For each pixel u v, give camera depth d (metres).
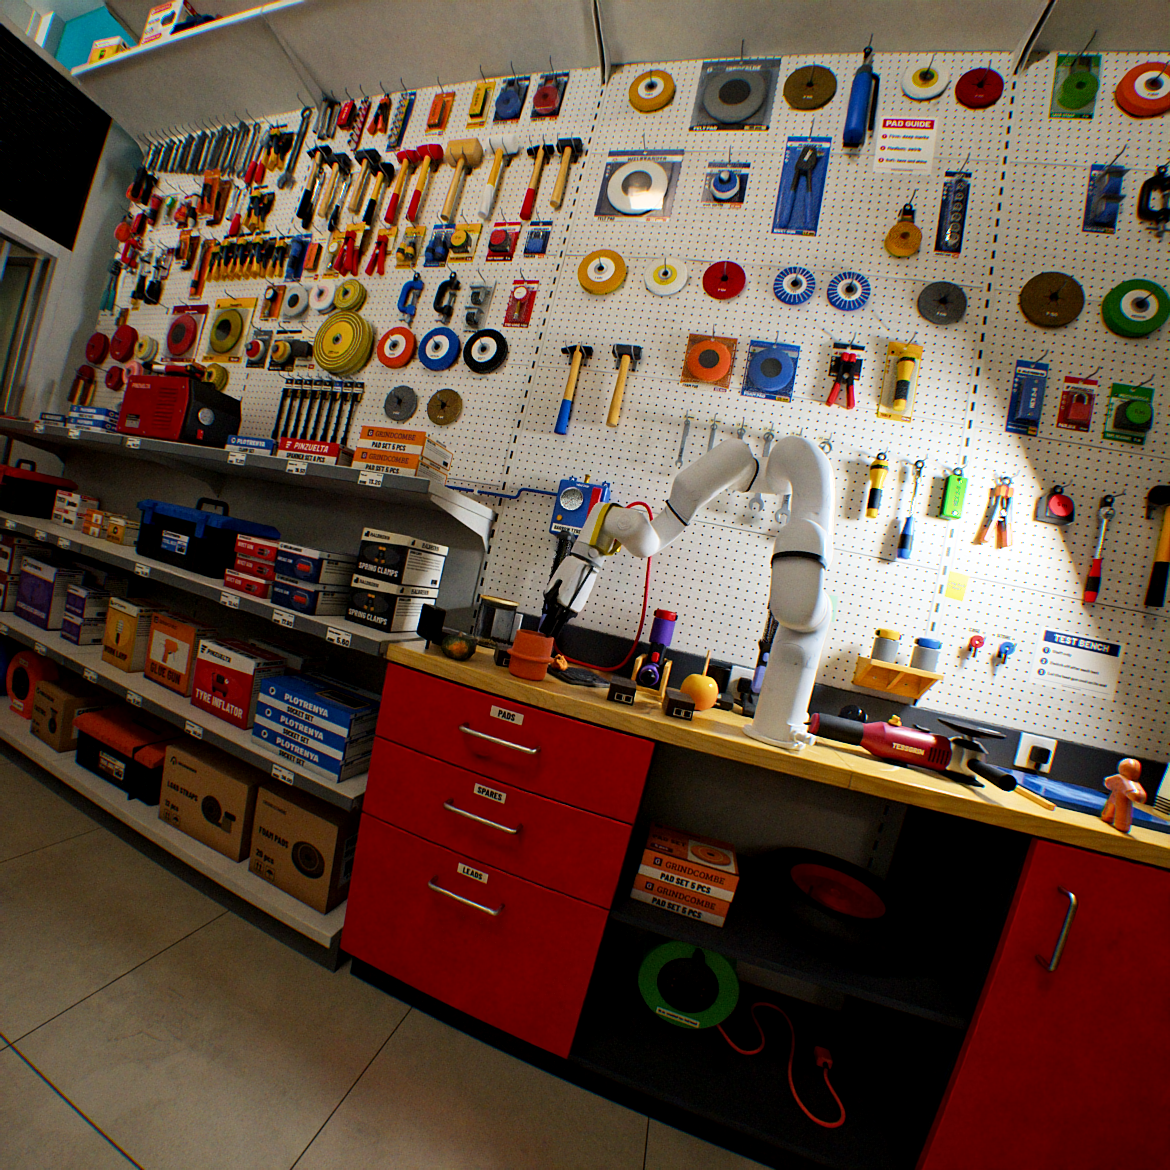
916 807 1.106
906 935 0.846
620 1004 1.085
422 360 1.566
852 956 0.826
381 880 1.040
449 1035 1.019
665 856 0.957
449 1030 1.032
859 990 0.787
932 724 1.122
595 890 0.910
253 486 1.783
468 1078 0.925
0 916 0.976
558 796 0.939
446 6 1.366
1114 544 1.045
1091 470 1.065
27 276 2.005
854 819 1.187
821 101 1.260
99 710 1.504
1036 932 0.700
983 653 1.121
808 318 1.272
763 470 1.038
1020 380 1.113
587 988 0.907
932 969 0.865
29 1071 0.713
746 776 1.269
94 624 1.551
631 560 1.381
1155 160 1.036
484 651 1.240
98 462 2.087
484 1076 0.937
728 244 1.339
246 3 1.761
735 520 1.309
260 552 1.234
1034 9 1.036
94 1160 0.629
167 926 1.100
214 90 1.801
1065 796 0.813
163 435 1.439
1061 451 1.086
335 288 1.683
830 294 1.237
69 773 1.382
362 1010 1.029
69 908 1.058
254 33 1.537
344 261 1.691
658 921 0.906
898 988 0.801
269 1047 0.884
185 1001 0.927
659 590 1.356
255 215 1.812
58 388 2.190
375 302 1.669
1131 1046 0.648
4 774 1.462
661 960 1.015
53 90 1.950
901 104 1.215
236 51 1.615
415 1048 0.967
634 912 0.922
